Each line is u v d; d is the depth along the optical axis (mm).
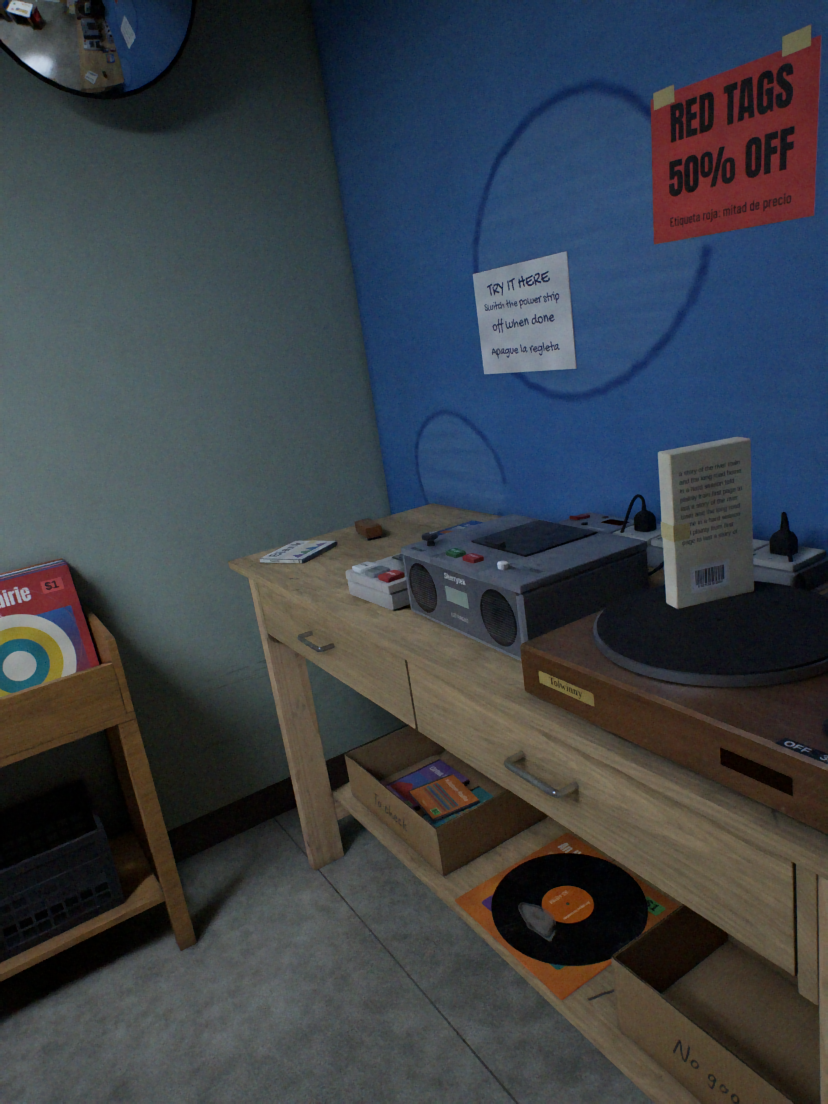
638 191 1308
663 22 1192
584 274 1455
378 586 1338
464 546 1224
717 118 1159
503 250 1623
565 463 1637
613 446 1509
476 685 1017
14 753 1563
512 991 1585
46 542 1853
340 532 1953
